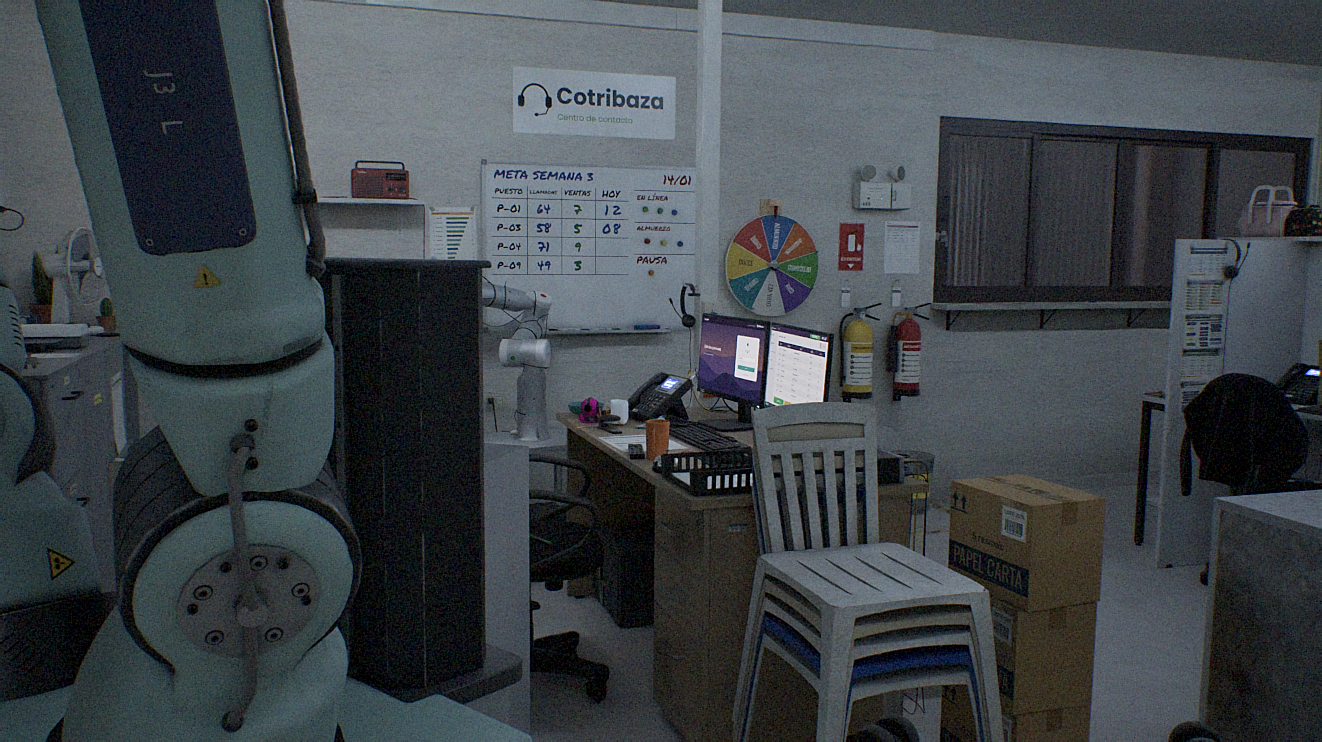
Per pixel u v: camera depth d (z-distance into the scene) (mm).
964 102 5647
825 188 5436
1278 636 2097
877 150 5509
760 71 5249
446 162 4803
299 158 489
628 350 5186
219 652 535
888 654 2336
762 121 5282
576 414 3976
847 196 5482
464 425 822
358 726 739
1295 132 6421
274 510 524
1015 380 5952
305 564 536
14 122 4236
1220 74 6185
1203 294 4526
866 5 4959
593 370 5138
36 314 4082
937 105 5596
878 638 2306
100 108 437
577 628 3821
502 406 4970
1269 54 6062
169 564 508
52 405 2876
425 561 804
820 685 2253
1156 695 3287
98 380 3518
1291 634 2068
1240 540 2179
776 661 2805
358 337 800
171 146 444
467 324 816
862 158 5486
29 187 4278
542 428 4434
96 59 425
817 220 5441
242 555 504
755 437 2643
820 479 2709
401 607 806
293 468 529
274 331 497
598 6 4910
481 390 844
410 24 4686
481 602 850
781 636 2474
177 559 508
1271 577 2109
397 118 4712
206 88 440
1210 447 4122
